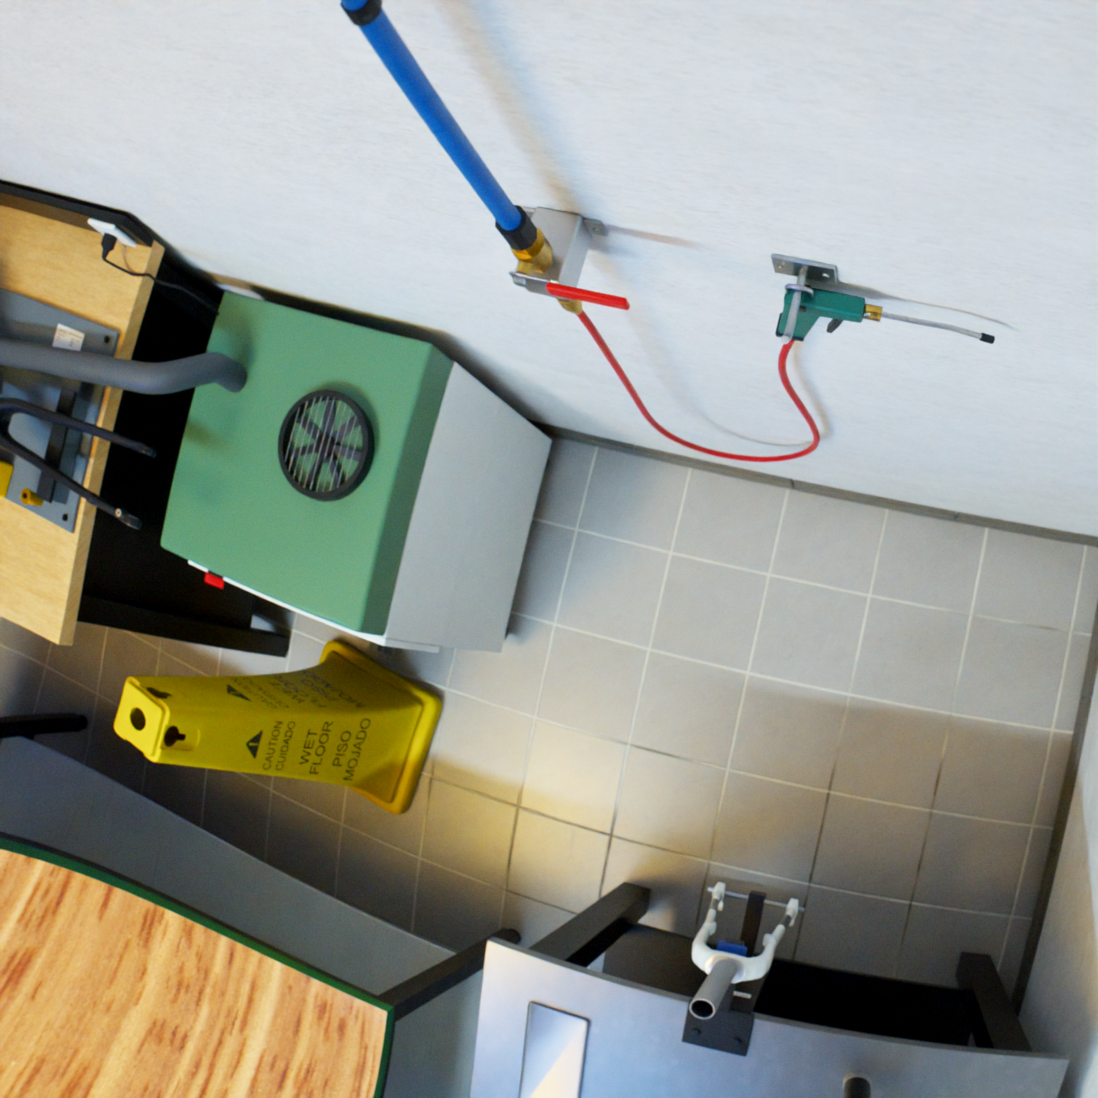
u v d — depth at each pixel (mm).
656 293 1226
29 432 1358
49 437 1305
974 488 1939
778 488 2293
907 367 1304
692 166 885
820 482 2194
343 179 1075
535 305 1380
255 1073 1160
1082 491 1793
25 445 1350
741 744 2113
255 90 891
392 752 1976
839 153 814
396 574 1559
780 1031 1217
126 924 1220
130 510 1560
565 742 2099
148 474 1619
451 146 769
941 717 2142
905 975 1948
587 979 1231
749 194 917
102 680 2046
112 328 1438
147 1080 1154
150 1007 1184
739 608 2208
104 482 1474
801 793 2082
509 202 890
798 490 2284
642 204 983
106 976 1195
